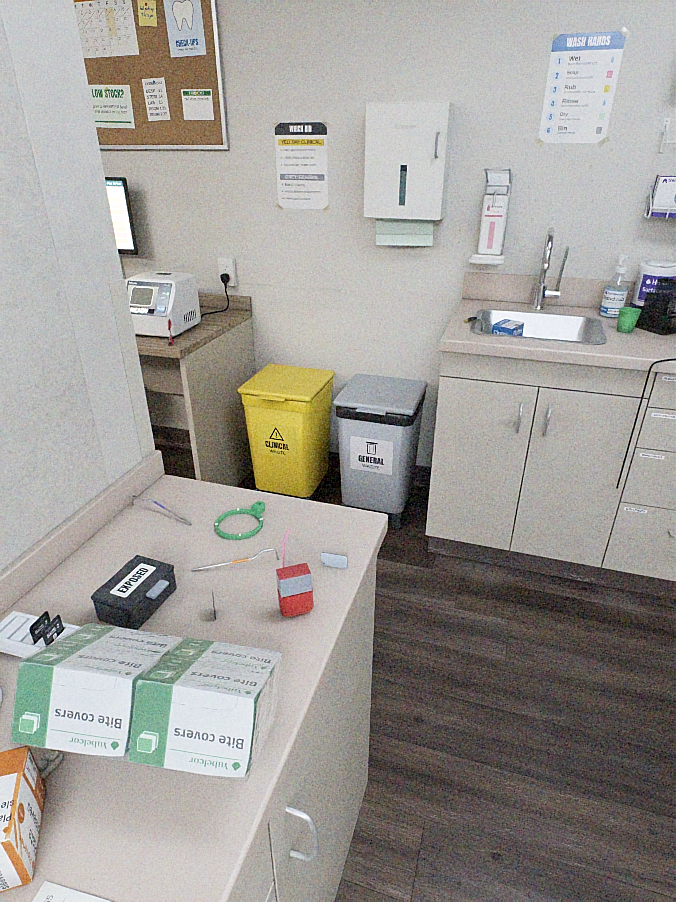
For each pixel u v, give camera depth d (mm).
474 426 1870
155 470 1040
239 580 810
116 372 921
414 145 1915
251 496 1003
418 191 1977
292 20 1964
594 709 1605
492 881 1231
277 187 2238
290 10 1952
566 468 1840
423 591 2027
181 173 2332
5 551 759
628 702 1625
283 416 2246
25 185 706
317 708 742
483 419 1849
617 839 1305
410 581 2074
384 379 2328
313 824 667
